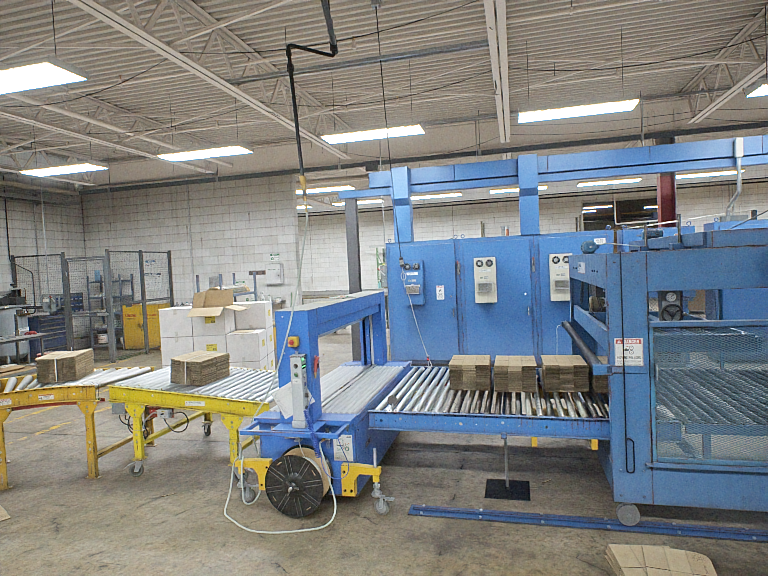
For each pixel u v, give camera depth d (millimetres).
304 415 3536
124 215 13106
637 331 3311
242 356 7258
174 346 7259
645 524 3365
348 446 3810
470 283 8580
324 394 4486
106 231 13267
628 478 3369
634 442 3349
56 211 12660
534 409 4531
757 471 3139
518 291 8392
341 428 3614
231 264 12415
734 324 3131
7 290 11365
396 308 8919
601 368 3365
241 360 7262
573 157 8217
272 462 3968
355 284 9322
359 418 3928
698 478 3265
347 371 5426
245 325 7710
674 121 9962
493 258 8300
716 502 3246
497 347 8521
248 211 12233
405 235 8819
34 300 11261
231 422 4374
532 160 8146
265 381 4986
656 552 2979
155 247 12924
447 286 8678
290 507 3704
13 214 11567
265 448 3983
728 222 7948
